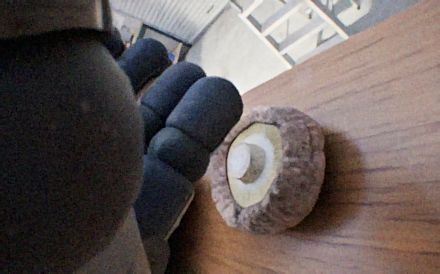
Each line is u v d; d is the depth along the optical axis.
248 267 0.112
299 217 0.083
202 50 3.706
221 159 0.123
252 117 0.110
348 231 0.078
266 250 0.106
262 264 0.105
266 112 0.101
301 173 0.080
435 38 0.069
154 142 0.056
